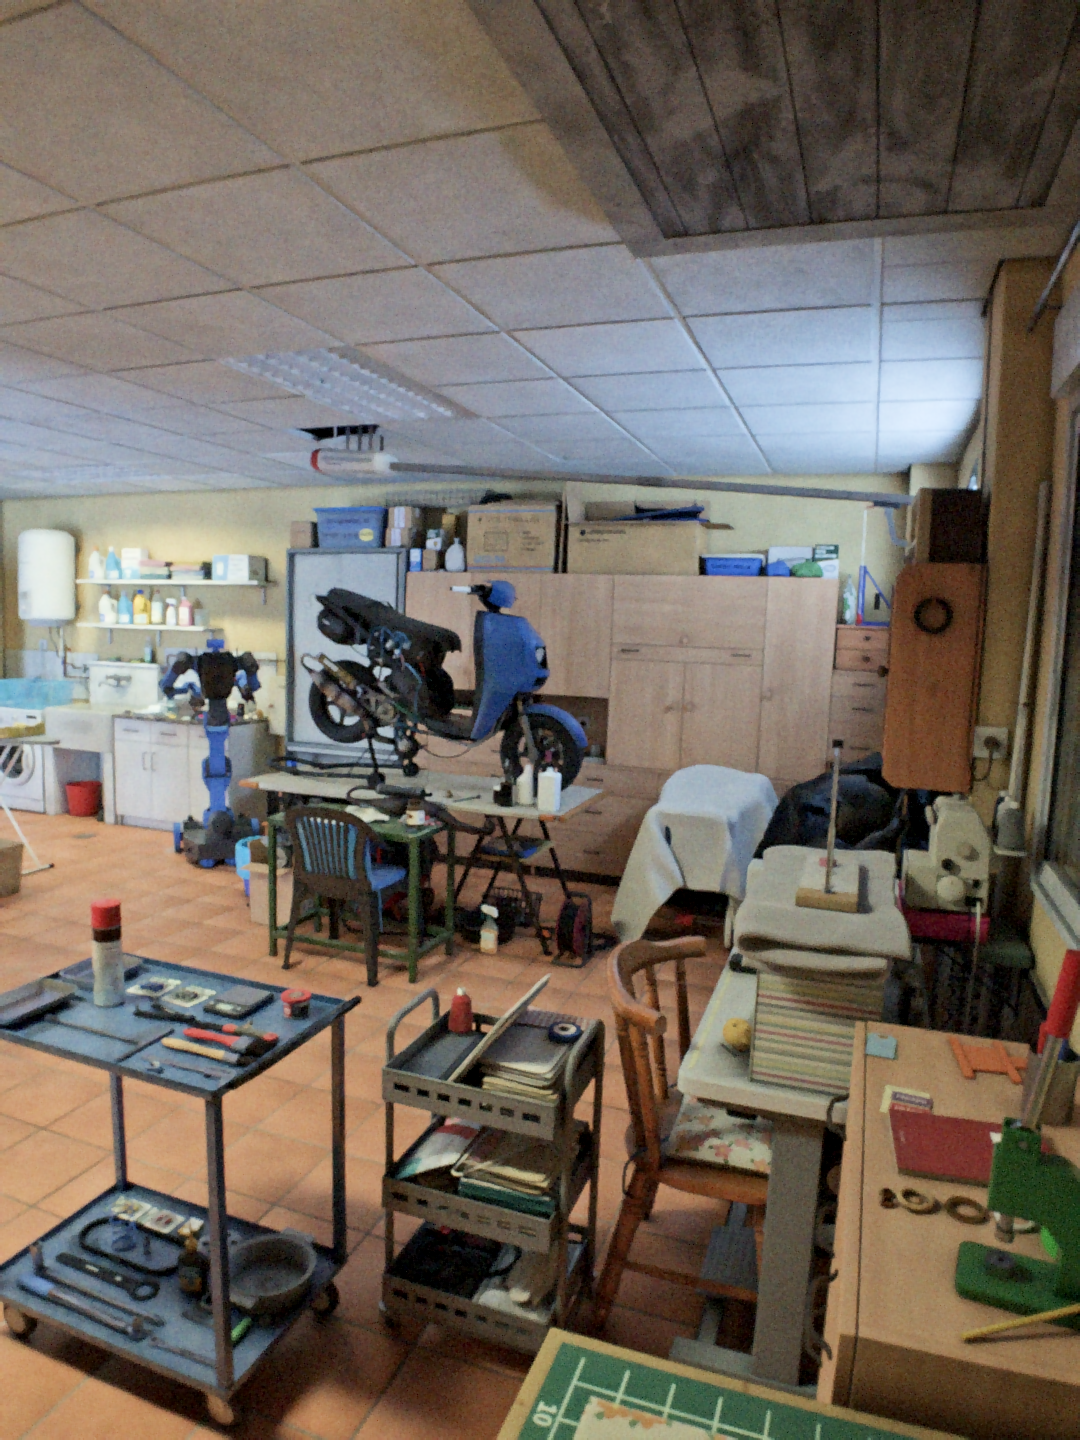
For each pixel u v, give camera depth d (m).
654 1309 2.162
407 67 1.538
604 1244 2.401
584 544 5.675
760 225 2.024
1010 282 2.246
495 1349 2.020
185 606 7.063
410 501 6.370
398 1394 1.880
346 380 3.735
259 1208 2.492
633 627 5.590
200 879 5.637
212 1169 1.652
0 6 1.352
